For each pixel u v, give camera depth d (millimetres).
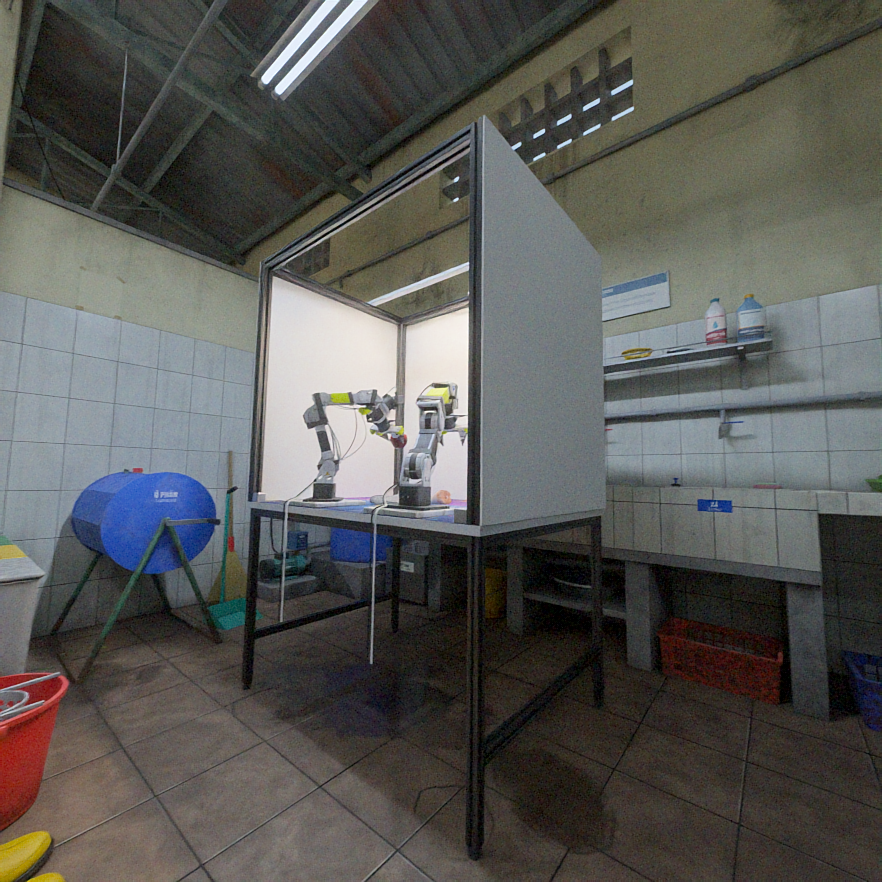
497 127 3475
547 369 1266
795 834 1000
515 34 3060
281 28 3276
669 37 2515
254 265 5812
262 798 1086
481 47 3195
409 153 3931
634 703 1575
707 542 1713
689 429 2282
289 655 1943
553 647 2086
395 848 947
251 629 1661
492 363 1024
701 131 2365
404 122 3791
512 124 3444
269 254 5555
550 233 1327
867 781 1181
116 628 2249
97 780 1140
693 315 2319
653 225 2490
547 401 1256
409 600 2838
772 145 2150
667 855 938
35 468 2135
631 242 2565
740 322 2021
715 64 2346
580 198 2800
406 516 1132
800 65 2102
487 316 1016
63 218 2268
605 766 1227
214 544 2794
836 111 2000
